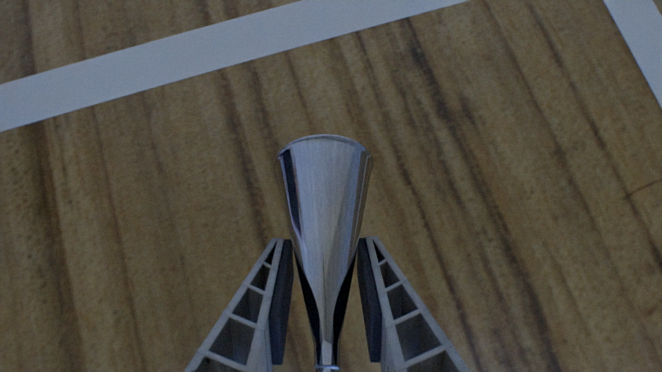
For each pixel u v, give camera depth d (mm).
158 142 242
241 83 251
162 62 254
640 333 216
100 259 226
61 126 245
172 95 249
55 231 230
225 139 242
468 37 258
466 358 214
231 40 258
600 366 212
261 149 241
